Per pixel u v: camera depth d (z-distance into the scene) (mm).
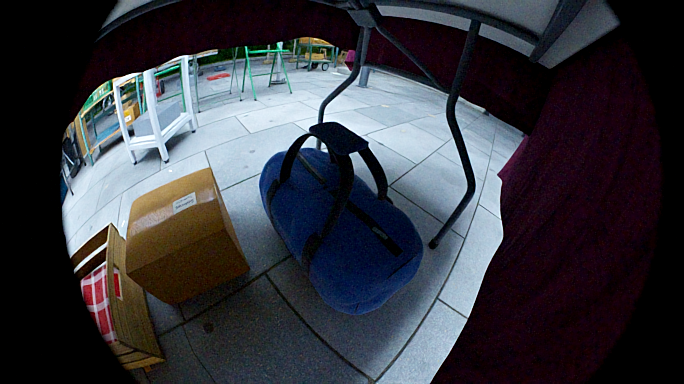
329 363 284
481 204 859
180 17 188
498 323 146
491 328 151
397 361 306
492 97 525
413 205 759
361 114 1505
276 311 356
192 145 774
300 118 1234
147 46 148
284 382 219
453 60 545
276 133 1013
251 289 379
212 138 862
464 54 316
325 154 516
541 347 55
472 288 488
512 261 223
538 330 75
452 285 494
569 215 127
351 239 312
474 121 2543
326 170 447
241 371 202
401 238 332
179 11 170
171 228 245
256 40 433
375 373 277
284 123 1133
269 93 1651
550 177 243
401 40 632
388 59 699
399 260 313
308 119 1240
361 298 283
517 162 491
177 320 216
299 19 483
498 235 700
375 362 301
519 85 419
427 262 554
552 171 241
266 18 402
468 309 428
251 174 709
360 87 2461
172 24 180
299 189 383
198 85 1896
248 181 675
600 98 81
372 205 373
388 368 290
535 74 360
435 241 577
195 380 113
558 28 92
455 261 571
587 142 120
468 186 441
